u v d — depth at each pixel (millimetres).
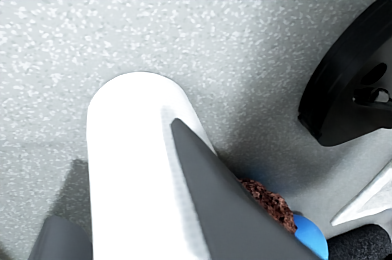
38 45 86
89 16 85
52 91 98
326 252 235
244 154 169
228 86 124
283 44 118
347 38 122
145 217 61
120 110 88
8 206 130
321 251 231
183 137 59
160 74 107
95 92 104
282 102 145
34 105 99
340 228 374
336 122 139
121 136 81
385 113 150
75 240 77
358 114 141
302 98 146
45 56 89
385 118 154
